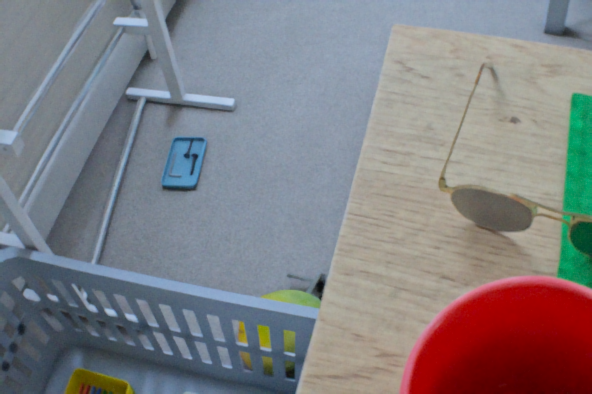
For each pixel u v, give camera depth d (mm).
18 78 1202
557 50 497
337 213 1327
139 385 1144
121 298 1256
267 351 1027
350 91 1517
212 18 1718
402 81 490
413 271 398
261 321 966
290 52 1611
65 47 915
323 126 1462
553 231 404
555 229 404
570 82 476
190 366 1137
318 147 1429
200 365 1125
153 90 1551
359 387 358
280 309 937
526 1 1661
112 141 1495
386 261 403
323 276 1208
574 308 277
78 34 934
